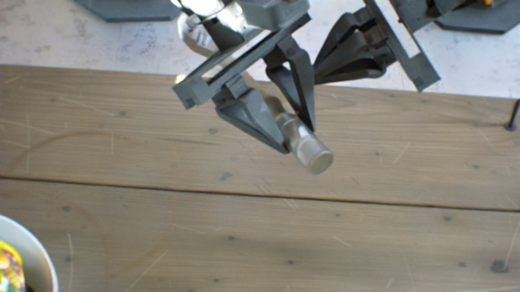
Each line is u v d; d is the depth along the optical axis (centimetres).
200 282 112.3
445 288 113.3
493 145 126.5
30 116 125.8
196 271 113.2
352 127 127.2
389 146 125.6
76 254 113.7
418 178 122.8
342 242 116.5
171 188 120.2
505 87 144.0
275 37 104.2
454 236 117.7
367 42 103.8
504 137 127.4
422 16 104.6
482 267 115.2
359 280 113.5
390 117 128.6
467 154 125.4
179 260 114.0
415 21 104.8
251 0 95.0
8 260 99.0
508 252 116.7
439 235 117.7
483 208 120.6
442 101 130.7
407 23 104.6
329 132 126.5
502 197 121.6
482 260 115.8
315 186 121.3
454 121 128.7
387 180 122.4
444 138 126.9
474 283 113.9
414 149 125.5
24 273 107.1
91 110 126.9
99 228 116.1
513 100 131.4
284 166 122.9
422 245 116.8
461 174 123.5
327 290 112.5
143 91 129.2
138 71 142.4
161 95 129.0
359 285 113.1
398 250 116.2
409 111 129.3
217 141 124.8
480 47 148.7
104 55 144.0
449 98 131.1
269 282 112.8
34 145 123.0
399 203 120.5
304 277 113.4
